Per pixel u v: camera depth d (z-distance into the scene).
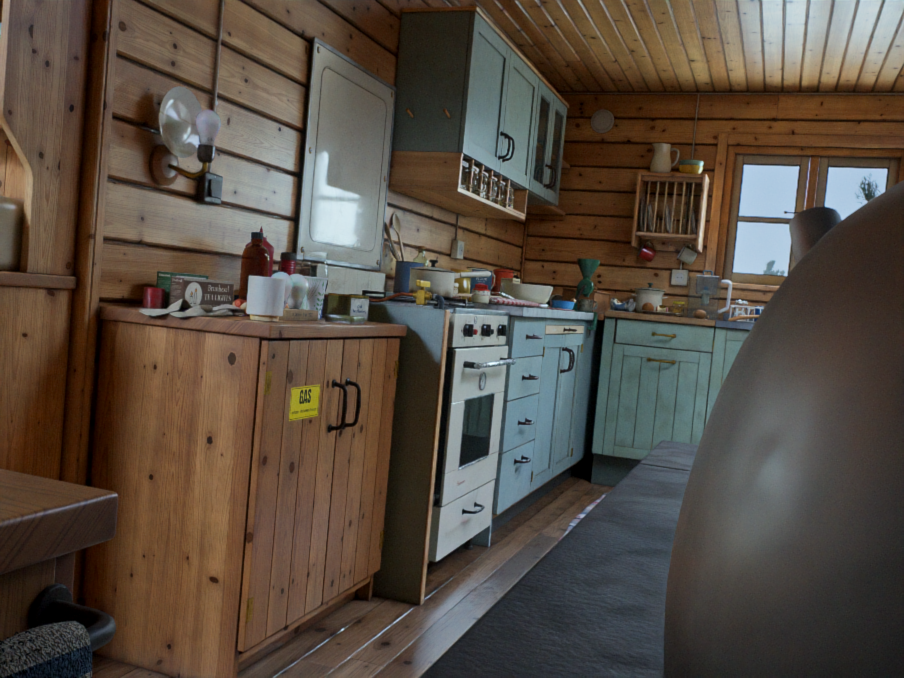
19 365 1.825
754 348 0.160
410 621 2.374
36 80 1.792
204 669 1.891
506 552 3.118
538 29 3.986
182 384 1.902
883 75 4.204
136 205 2.070
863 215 0.153
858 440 0.122
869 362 0.125
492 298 3.285
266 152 2.556
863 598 0.114
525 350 3.289
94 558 1.994
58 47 1.837
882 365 0.123
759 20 3.604
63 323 1.926
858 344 0.129
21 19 1.743
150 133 2.089
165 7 2.094
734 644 0.135
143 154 2.074
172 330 1.910
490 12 3.805
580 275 5.042
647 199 4.695
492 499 3.117
